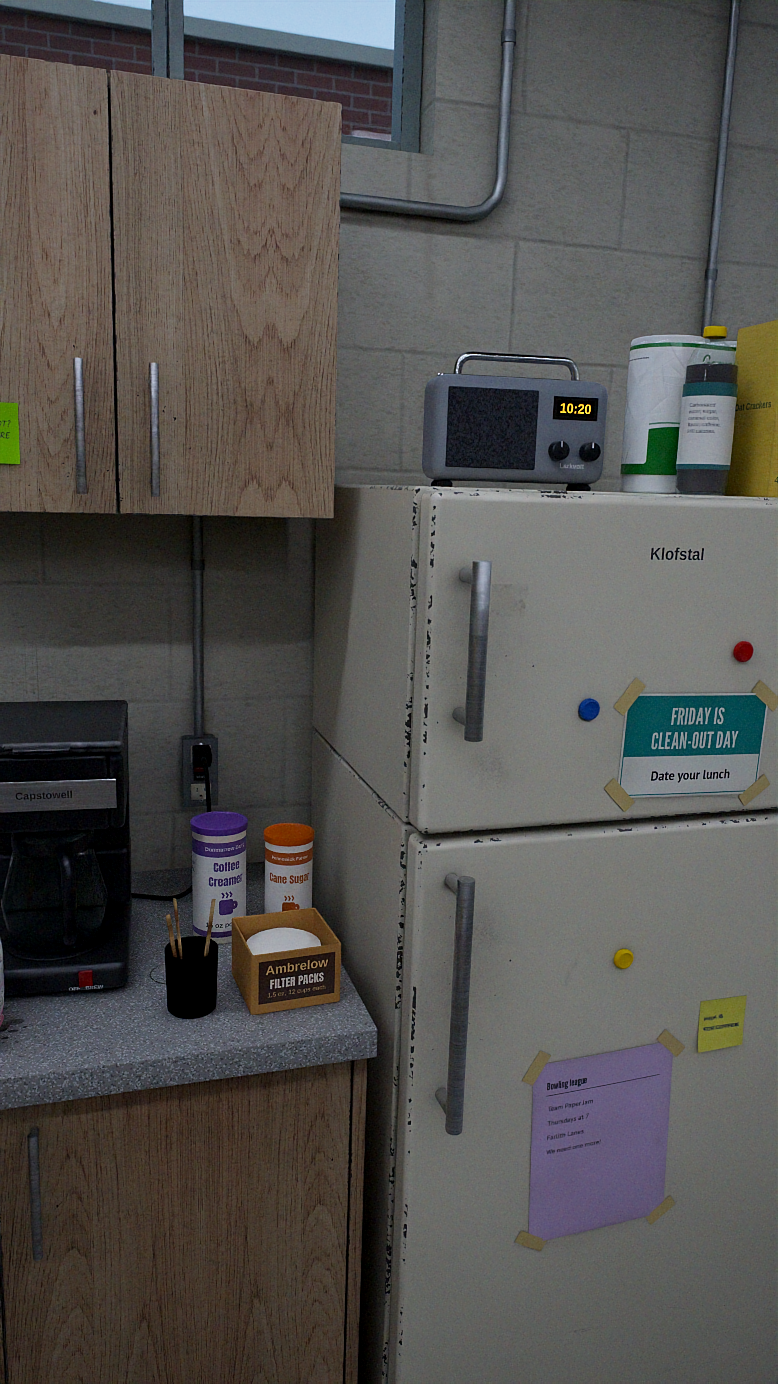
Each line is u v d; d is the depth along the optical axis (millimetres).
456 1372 1415
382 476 1769
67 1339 1292
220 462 1362
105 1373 1318
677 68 1776
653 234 1825
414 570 1227
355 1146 1360
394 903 1336
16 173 1224
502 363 1791
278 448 1381
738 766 1345
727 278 1885
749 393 1402
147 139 1258
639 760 1298
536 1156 1378
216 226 1301
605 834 1309
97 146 1243
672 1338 1523
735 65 1806
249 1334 1371
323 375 1379
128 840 1514
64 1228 1260
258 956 1297
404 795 1285
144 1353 1329
